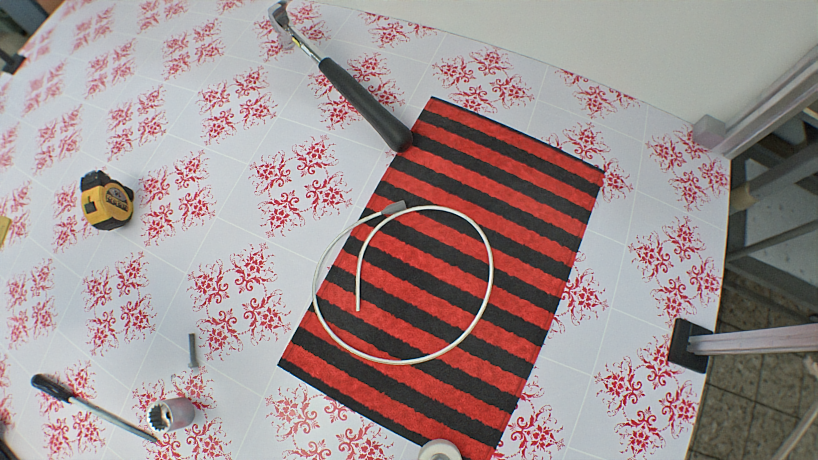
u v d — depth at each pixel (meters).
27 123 0.571
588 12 0.427
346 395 0.400
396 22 0.582
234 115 0.534
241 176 0.498
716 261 0.433
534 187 0.471
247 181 0.495
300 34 0.497
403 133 0.455
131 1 0.665
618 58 0.470
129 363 0.420
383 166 0.493
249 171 0.500
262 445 0.388
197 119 0.536
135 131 0.538
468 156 0.489
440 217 0.463
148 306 0.444
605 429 0.378
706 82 0.425
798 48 0.308
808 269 0.894
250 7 0.618
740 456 0.962
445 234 0.456
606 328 0.415
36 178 0.524
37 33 0.672
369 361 0.412
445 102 0.518
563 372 0.402
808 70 0.301
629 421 0.378
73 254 0.473
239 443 0.389
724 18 0.335
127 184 0.506
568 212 0.459
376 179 0.487
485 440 0.379
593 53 0.483
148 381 0.413
